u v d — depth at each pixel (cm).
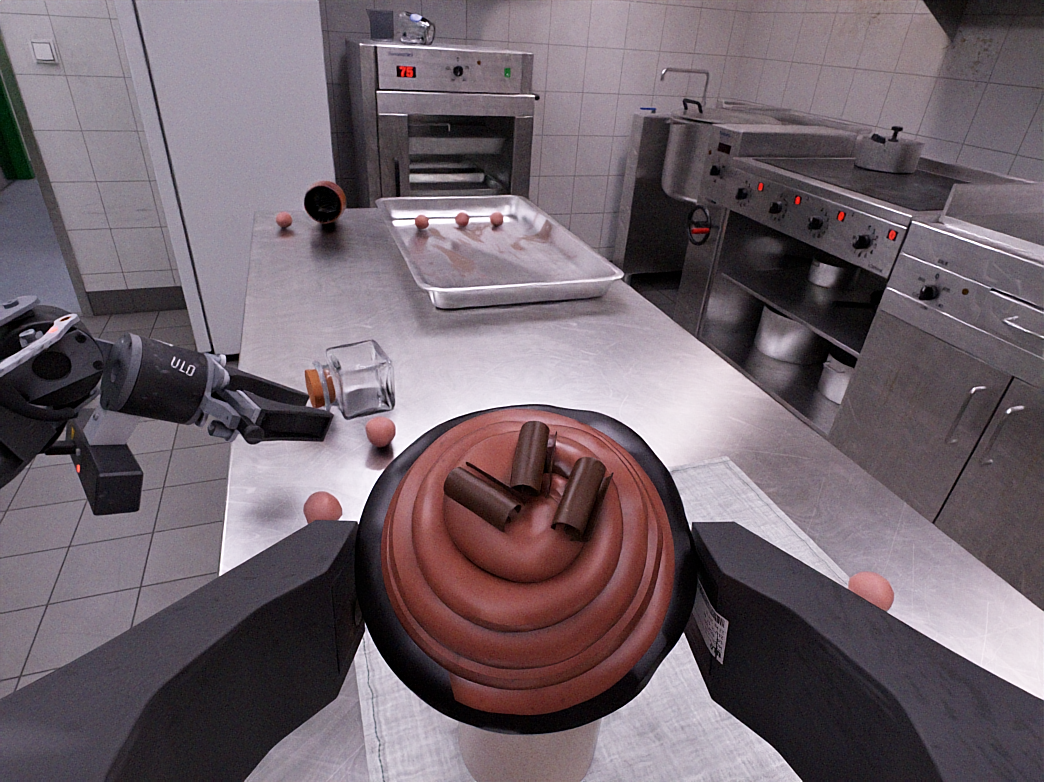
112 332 268.8
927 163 224.9
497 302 90.6
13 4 220.3
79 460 42.8
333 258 105.0
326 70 262.9
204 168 213.1
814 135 237.6
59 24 227.1
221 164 214.2
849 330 204.9
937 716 7.1
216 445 204.2
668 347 82.9
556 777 30.8
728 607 10.3
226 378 45.1
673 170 278.9
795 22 283.7
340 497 53.2
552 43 287.1
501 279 101.0
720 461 61.0
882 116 247.9
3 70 227.6
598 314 91.1
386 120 224.4
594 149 320.2
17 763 6.4
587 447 10.7
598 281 92.3
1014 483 145.7
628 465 11.3
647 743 36.2
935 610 46.3
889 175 210.9
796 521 54.1
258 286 92.5
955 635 44.4
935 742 6.7
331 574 10.6
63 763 6.4
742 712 10.3
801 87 285.2
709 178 247.9
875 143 214.0
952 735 6.8
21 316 37.4
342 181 287.8
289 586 9.8
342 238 114.7
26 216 401.7
